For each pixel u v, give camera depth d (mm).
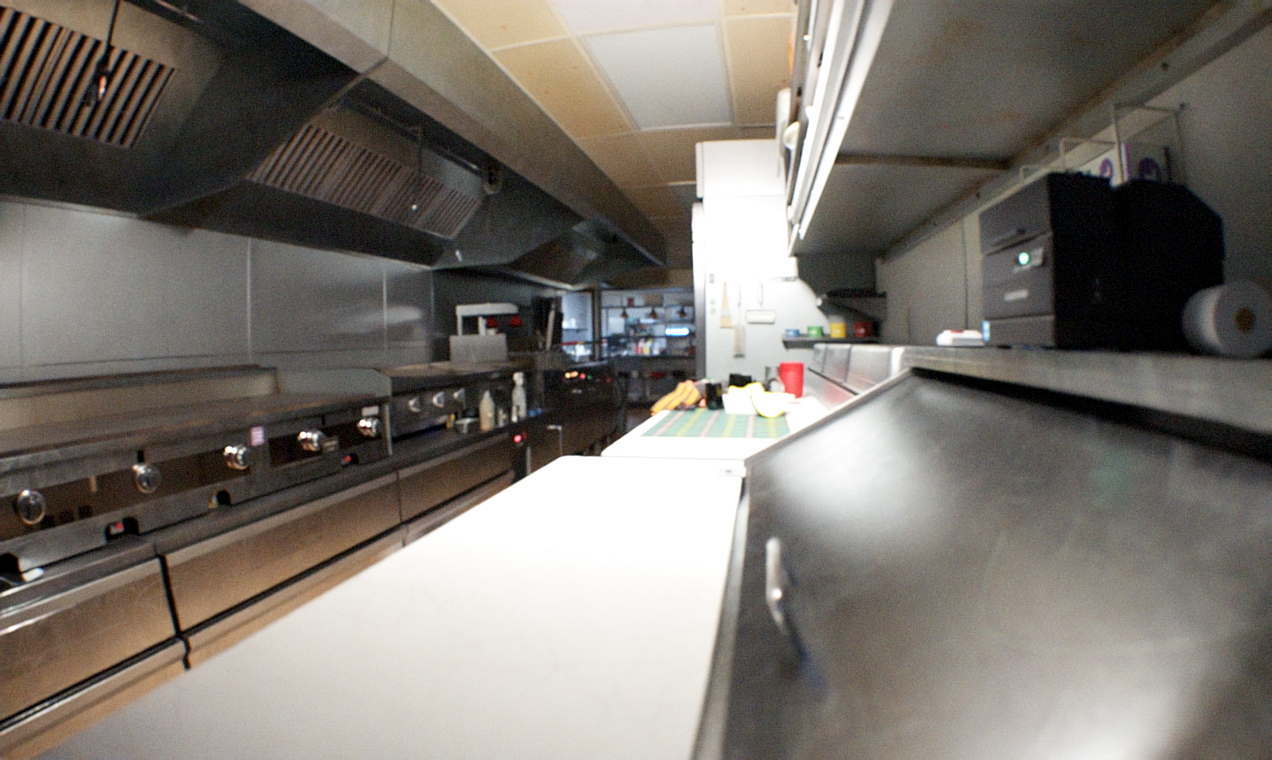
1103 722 131
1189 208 351
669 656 338
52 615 816
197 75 1662
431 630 366
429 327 4327
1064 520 251
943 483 396
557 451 4185
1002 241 478
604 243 6809
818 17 873
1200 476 198
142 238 1909
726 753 235
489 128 2281
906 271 1972
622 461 948
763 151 2560
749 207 2602
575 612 401
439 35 1823
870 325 2459
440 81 1869
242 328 2532
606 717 275
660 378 9887
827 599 333
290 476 1739
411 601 410
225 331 2423
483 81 2192
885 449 565
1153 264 366
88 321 1684
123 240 1815
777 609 286
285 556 1579
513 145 2530
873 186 1274
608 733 261
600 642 357
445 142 3107
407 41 1639
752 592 408
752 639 336
